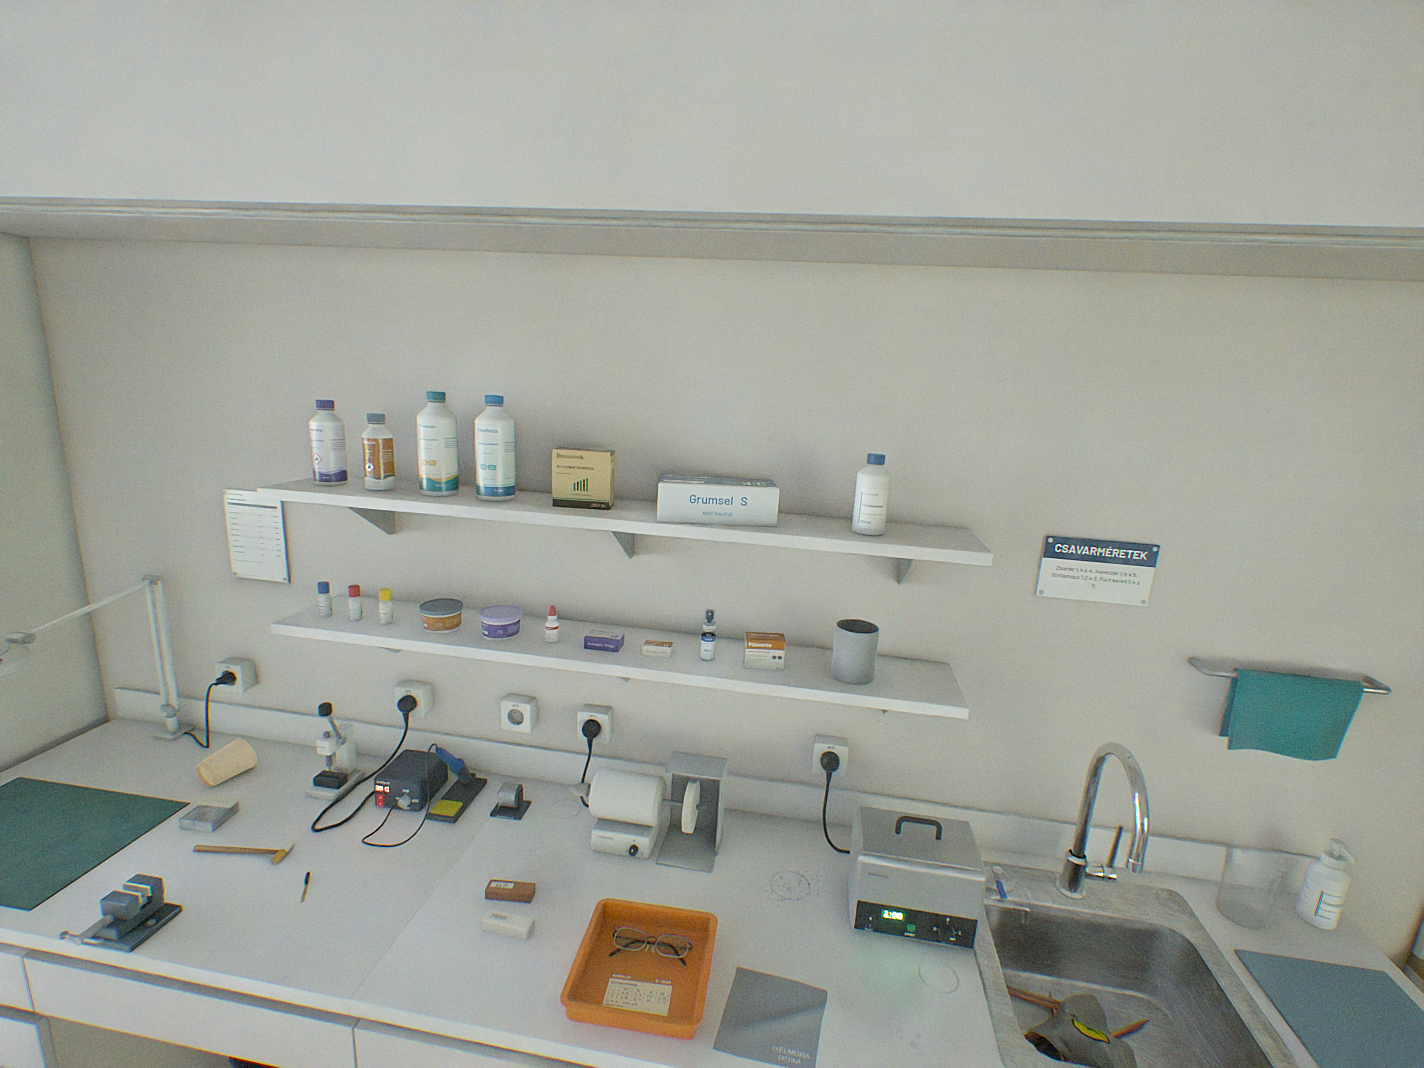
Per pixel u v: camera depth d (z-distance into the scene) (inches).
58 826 52.29
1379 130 30.48
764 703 57.24
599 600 57.59
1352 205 31.24
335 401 57.48
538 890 48.81
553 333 53.22
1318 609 48.71
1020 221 34.07
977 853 45.70
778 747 57.92
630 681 58.80
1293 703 47.99
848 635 48.28
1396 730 49.66
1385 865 51.91
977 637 53.11
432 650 52.06
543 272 52.30
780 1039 38.76
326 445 52.50
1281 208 31.70
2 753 60.24
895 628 54.00
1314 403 45.93
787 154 34.55
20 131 41.01
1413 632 48.04
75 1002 43.80
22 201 43.43
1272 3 30.10
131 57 38.91
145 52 38.72
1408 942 52.93
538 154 36.50
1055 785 54.72
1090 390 47.96
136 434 61.33
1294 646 49.52
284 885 47.93
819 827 57.50
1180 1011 47.58
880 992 42.17
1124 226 33.88
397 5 35.99
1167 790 53.35
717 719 58.26
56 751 61.99
